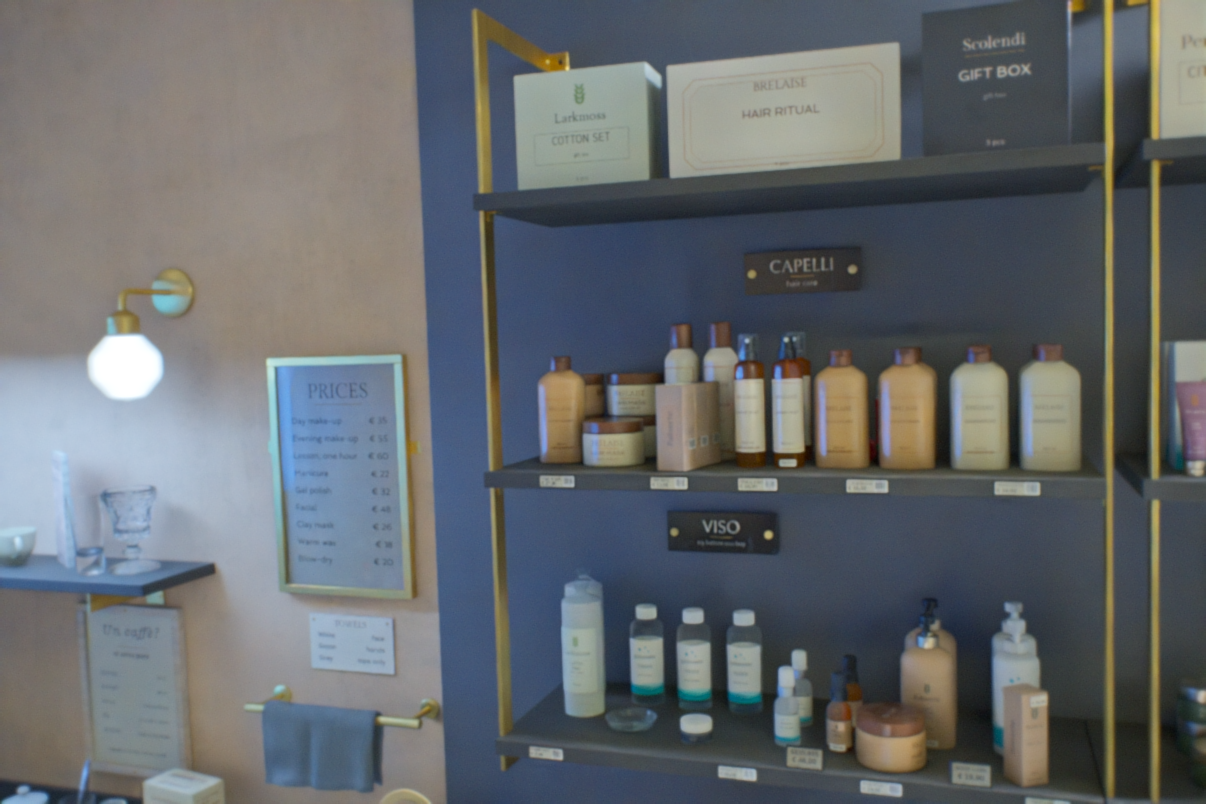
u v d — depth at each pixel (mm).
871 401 1567
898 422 1356
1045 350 1301
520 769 1796
